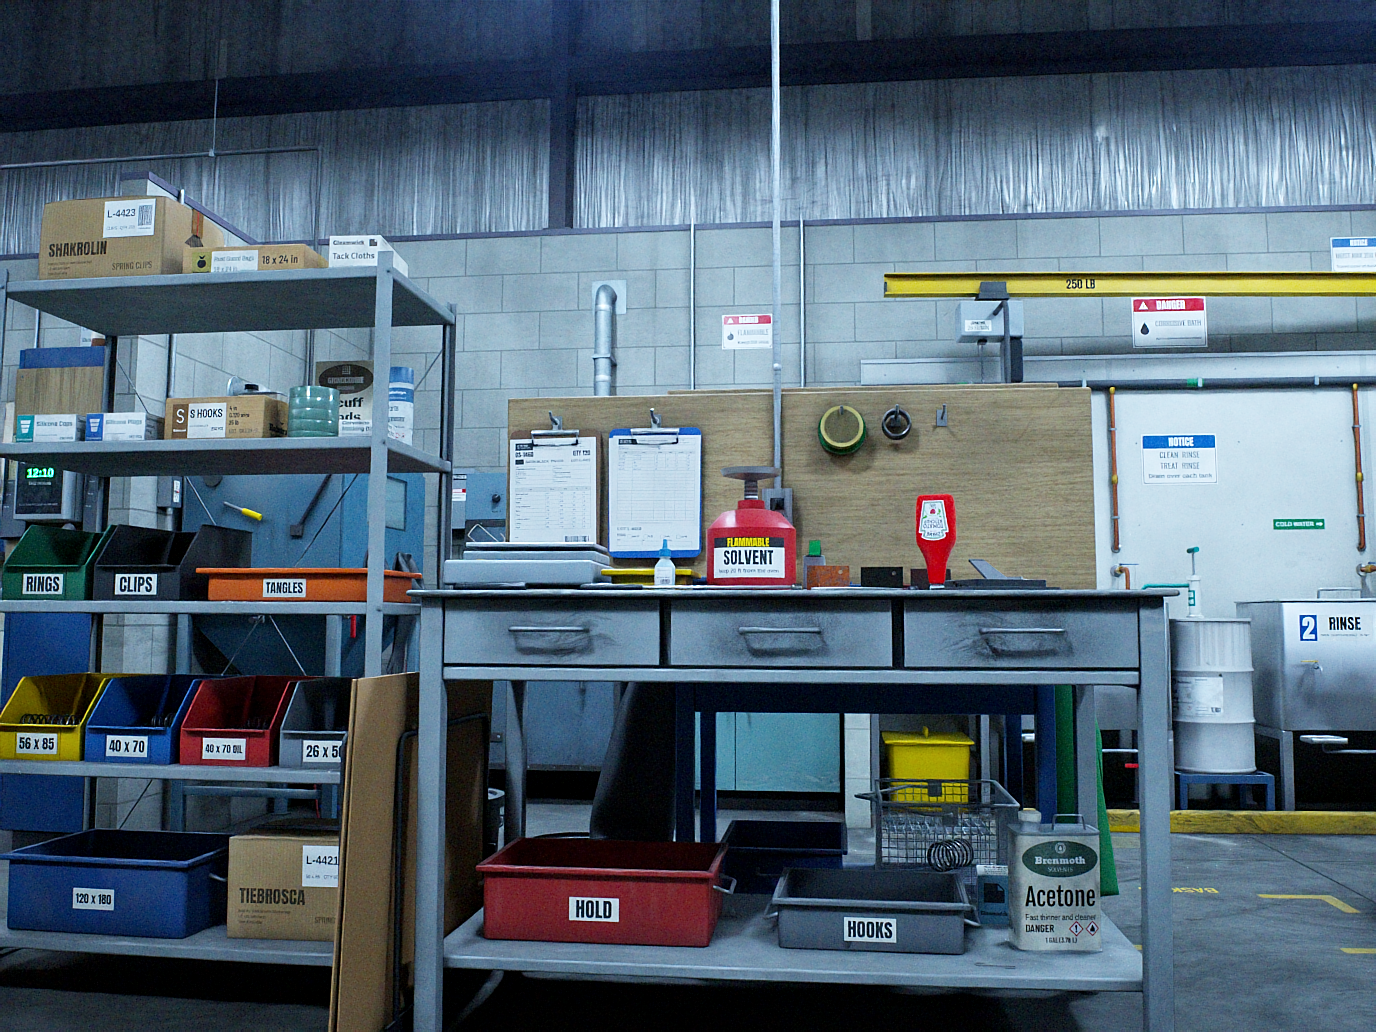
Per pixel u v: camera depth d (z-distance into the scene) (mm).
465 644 2273
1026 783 5656
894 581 2549
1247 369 5717
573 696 5369
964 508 2830
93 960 2861
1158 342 5784
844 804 5427
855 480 2868
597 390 5906
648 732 3167
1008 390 2845
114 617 4065
